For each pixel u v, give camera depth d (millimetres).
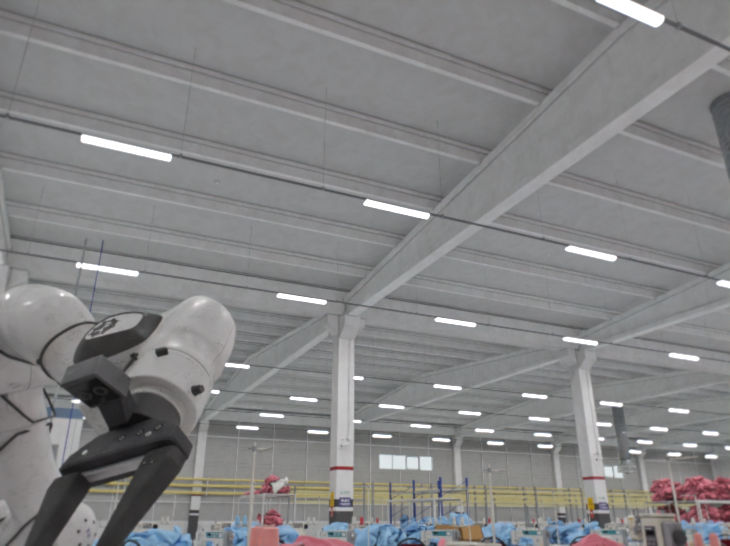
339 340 17375
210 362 665
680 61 7948
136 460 537
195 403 612
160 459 510
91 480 555
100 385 539
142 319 689
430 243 13605
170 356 625
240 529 8179
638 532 3966
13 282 14343
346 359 17260
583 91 9706
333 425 16717
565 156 9767
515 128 11158
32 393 1026
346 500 15844
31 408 1030
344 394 16861
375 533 8605
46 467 1043
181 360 626
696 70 7893
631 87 8766
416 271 14309
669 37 8271
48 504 526
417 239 14225
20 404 1015
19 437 1013
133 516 475
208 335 678
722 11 7563
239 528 8324
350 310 17187
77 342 841
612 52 9242
